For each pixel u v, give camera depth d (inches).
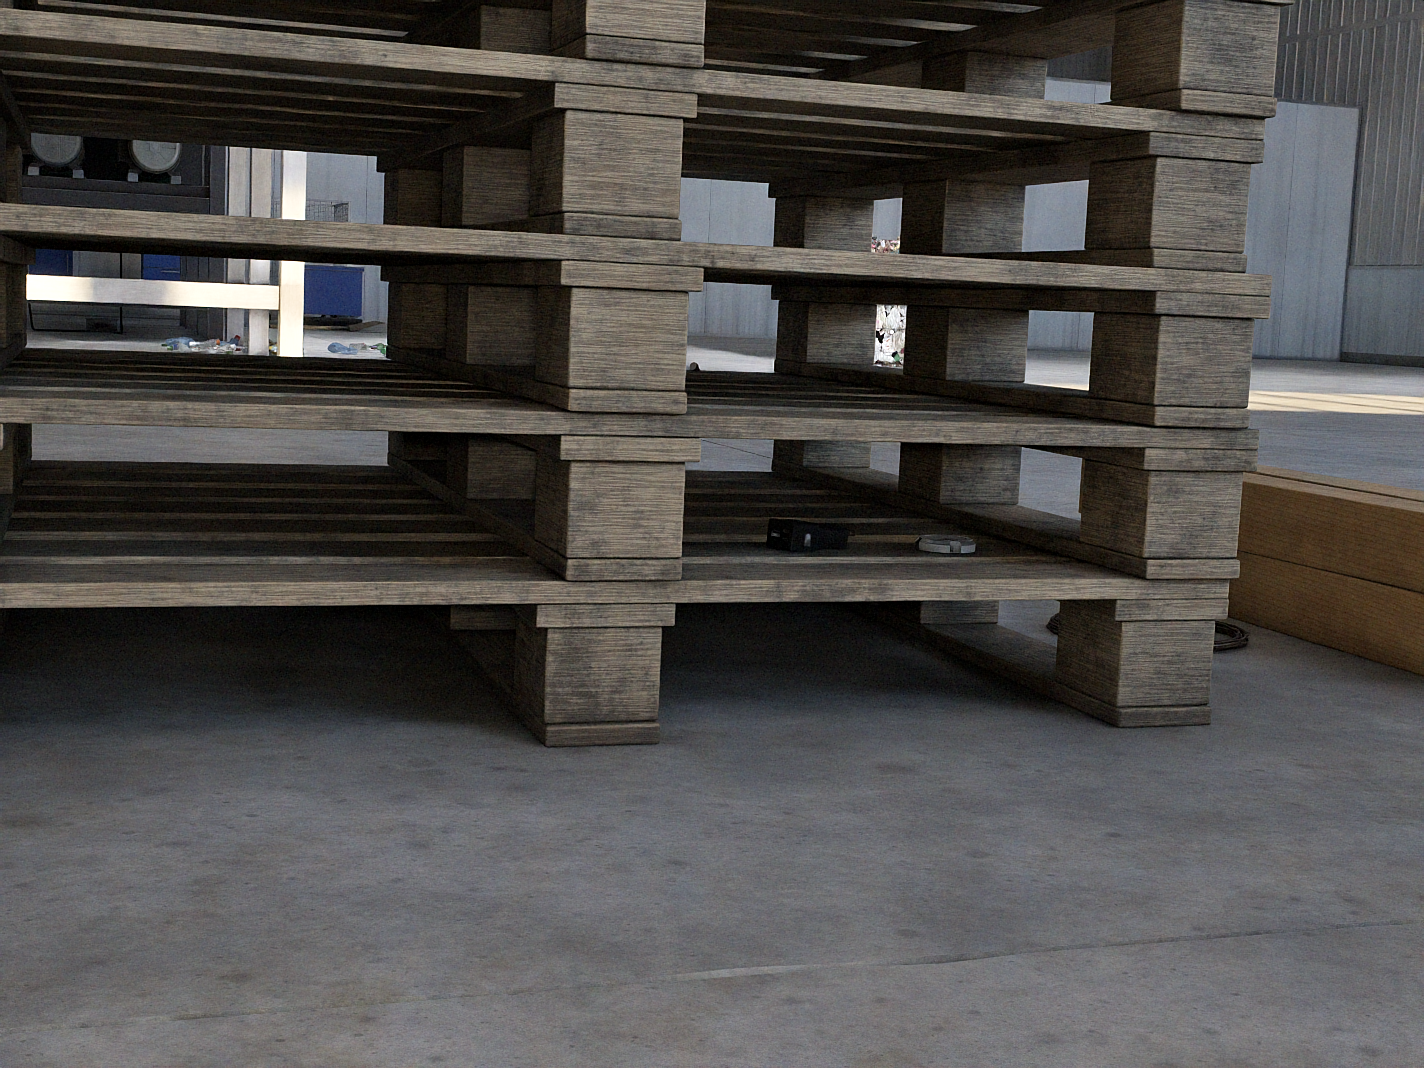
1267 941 44.80
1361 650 84.57
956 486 83.07
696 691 70.60
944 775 59.49
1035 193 867.93
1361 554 84.81
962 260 62.57
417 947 41.73
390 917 43.64
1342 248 926.32
